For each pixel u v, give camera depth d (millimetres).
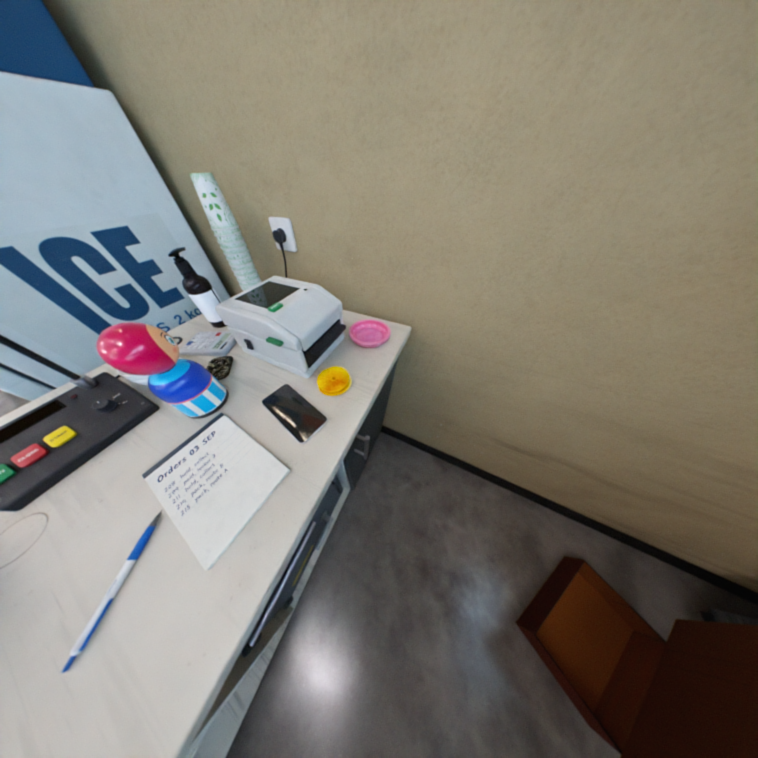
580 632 738
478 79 265
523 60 243
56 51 418
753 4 178
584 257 335
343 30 287
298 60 328
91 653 198
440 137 316
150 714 175
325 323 418
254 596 222
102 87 519
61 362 550
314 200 473
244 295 416
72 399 361
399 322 612
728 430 414
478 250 395
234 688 381
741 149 222
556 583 791
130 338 253
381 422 1048
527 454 778
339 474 758
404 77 291
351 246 511
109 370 482
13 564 245
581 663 693
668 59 208
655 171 254
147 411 382
